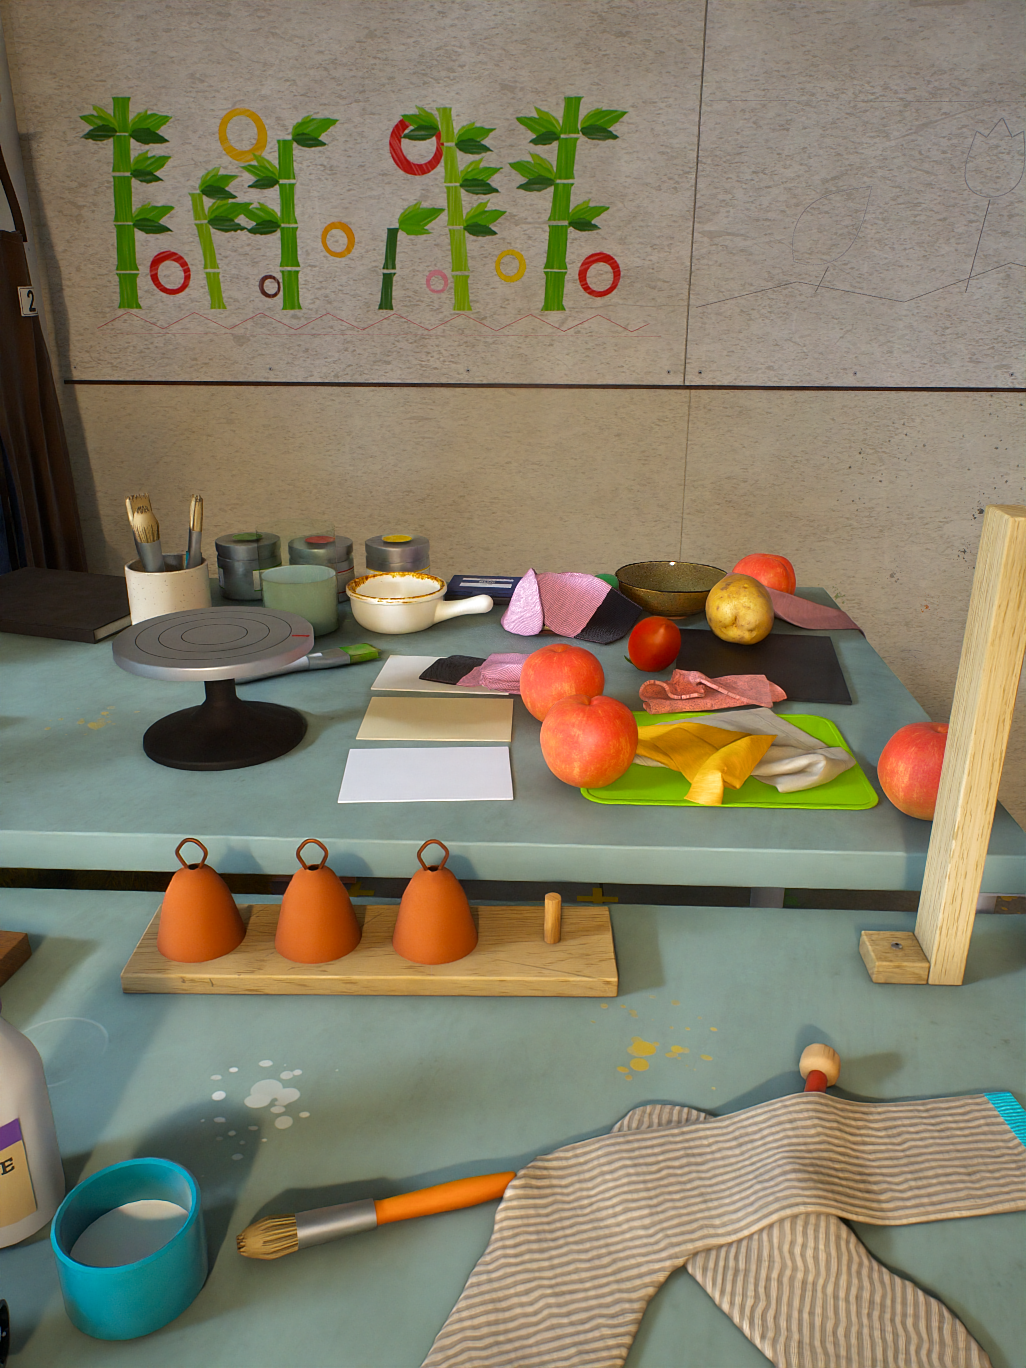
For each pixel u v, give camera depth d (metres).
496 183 2.038
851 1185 0.569
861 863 0.831
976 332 2.100
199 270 2.118
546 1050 0.682
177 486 2.286
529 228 2.065
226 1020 0.708
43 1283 0.524
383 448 2.238
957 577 2.287
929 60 1.935
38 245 2.120
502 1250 0.537
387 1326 0.504
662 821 0.872
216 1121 0.624
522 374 2.165
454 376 2.172
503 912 0.800
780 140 1.992
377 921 0.788
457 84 1.980
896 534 2.259
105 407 2.231
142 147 2.041
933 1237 0.551
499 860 0.844
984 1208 0.564
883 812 0.888
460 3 1.933
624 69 1.960
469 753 0.989
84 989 0.738
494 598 1.427
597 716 0.889
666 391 2.172
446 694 1.130
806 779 0.912
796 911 0.831
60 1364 0.486
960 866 0.710
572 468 2.237
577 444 2.218
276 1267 0.533
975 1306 0.515
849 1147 0.594
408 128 2.010
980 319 2.091
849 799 0.905
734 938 0.797
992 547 0.649
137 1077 0.658
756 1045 0.687
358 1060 0.673
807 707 1.100
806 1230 0.538
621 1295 0.514
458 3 1.933
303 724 1.035
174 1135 0.614
